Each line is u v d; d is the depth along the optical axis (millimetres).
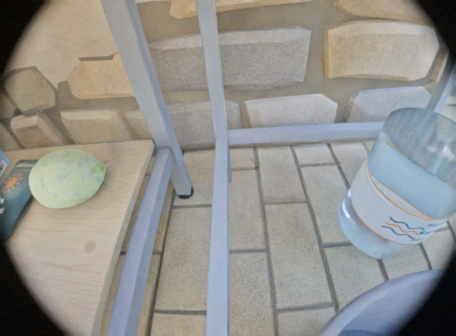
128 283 209
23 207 263
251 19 355
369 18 345
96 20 326
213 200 297
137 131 520
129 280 211
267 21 357
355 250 366
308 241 387
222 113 356
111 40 352
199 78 419
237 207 448
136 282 212
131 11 218
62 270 204
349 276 336
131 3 217
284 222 417
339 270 345
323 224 408
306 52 390
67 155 234
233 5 325
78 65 384
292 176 496
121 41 235
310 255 368
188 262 374
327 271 350
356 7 325
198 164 544
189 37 368
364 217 321
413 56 374
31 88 410
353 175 485
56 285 192
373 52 375
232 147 576
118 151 335
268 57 390
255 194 469
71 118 480
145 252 241
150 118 316
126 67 258
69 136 537
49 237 232
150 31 360
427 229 255
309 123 493
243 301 325
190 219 435
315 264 356
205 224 425
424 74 408
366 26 345
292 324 295
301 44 376
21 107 442
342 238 384
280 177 496
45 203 226
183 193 458
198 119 490
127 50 243
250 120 497
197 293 337
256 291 334
